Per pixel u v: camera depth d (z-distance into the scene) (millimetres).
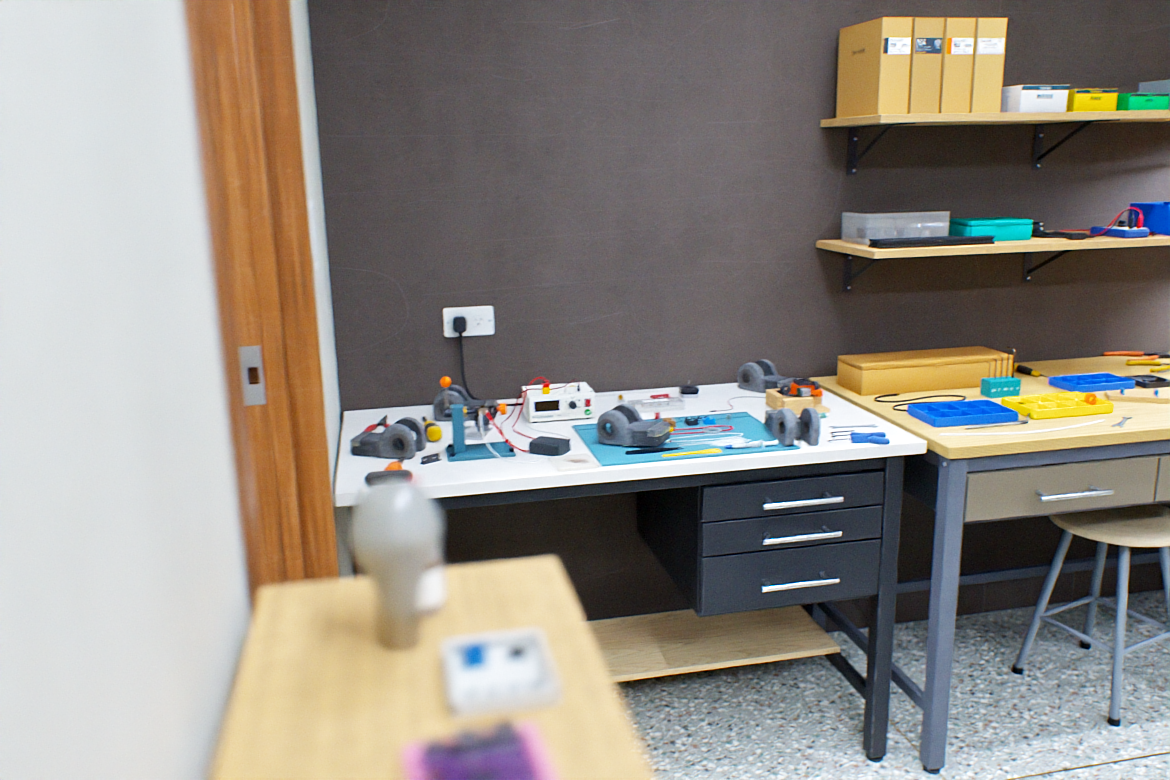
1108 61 2518
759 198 2403
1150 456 2044
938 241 2238
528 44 2205
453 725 525
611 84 2264
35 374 324
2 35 316
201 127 652
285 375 1590
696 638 2375
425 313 2293
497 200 2269
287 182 1533
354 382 2295
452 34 2166
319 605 670
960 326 2602
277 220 1542
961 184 2509
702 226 2388
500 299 2323
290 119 1513
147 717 433
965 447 1918
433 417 2221
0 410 293
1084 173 2576
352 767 490
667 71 2285
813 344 2523
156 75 544
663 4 2248
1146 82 2395
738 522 1940
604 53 2245
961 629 2737
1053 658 2571
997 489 1971
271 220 1534
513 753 486
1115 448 2021
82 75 402
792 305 2486
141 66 509
